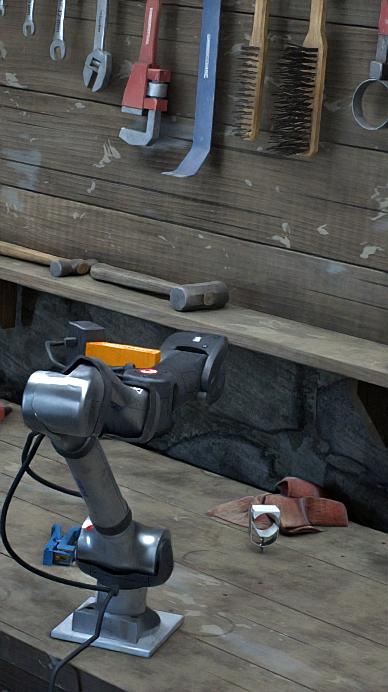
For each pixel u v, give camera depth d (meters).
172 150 2.878
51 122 3.069
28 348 3.219
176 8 2.835
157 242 2.926
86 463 1.974
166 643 2.190
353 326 2.663
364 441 2.712
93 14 2.967
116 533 2.111
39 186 3.109
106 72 2.901
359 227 2.633
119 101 2.948
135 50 2.909
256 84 2.679
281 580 2.444
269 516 2.658
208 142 2.786
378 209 2.605
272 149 2.731
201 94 2.781
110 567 2.176
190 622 2.265
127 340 3.041
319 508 2.697
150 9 2.818
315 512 2.696
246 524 2.665
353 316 2.660
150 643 2.161
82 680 2.096
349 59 2.609
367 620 2.323
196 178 2.849
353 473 2.752
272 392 2.827
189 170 2.777
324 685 2.104
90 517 2.117
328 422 2.764
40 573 2.109
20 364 3.239
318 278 2.698
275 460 2.864
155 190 2.915
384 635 2.276
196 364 2.290
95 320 3.098
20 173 3.140
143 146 2.922
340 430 2.746
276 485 2.748
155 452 3.050
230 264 2.820
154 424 2.118
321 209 2.679
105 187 2.995
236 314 2.749
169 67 2.861
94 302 2.829
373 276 2.626
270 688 2.082
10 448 2.961
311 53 2.604
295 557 2.543
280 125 2.605
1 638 2.192
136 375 2.162
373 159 2.600
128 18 2.912
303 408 2.806
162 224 2.913
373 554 2.584
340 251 2.663
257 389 2.849
